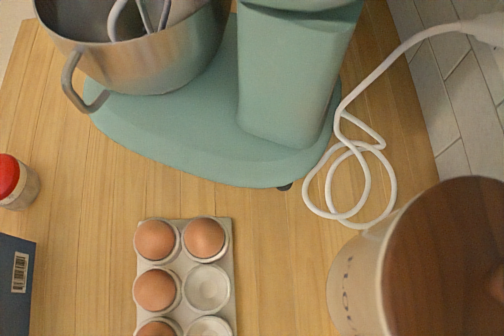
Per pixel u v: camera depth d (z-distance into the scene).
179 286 0.358
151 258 0.358
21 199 0.391
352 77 0.491
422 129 0.463
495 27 0.255
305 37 0.247
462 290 0.195
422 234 0.210
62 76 0.283
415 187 0.432
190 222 0.364
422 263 0.203
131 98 0.432
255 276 0.392
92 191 0.424
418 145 0.454
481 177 0.226
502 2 0.273
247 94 0.350
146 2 0.442
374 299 0.220
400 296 0.197
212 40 0.337
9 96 0.475
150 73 0.320
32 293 0.377
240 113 0.399
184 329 0.362
